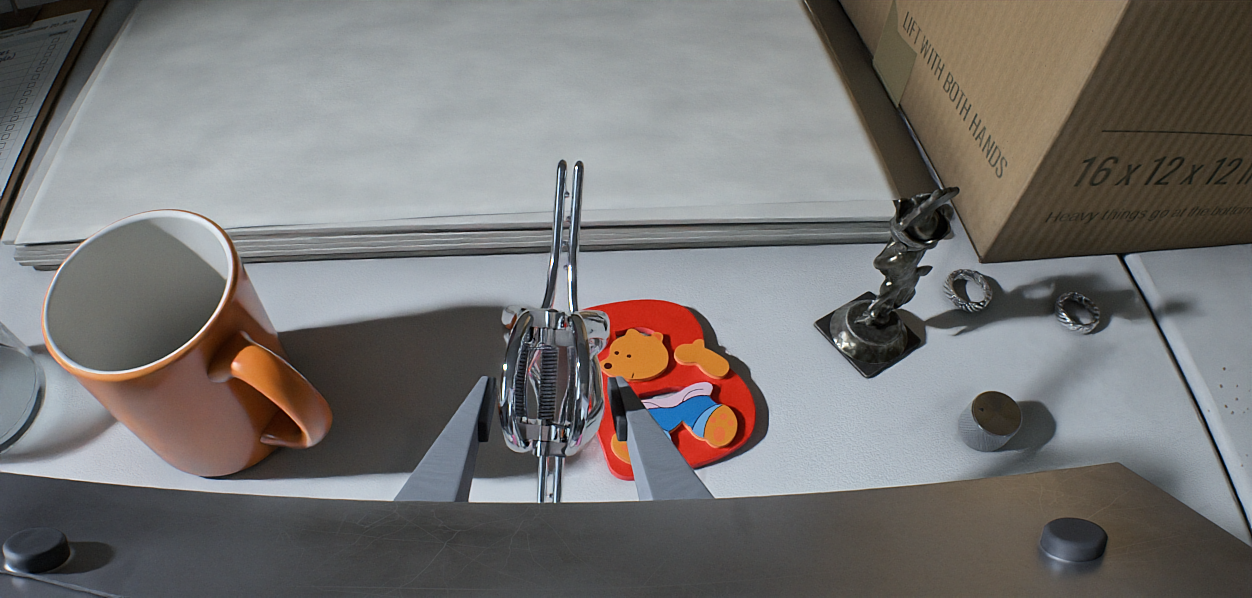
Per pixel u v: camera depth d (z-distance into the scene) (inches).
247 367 9.81
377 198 14.80
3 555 2.09
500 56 17.77
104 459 12.07
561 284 15.16
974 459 13.20
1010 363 14.53
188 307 12.66
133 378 9.16
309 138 15.75
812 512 2.86
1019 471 13.06
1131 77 11.89
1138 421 13.77
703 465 12.96
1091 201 14.73
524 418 6.85
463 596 2.26
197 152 15.41
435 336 14.25
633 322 14.46
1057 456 13.26
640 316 14.55
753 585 2.36
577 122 16.43
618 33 18.57
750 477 12.86
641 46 18.27
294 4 18.99
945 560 2.46
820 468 13.01
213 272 11.96
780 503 2.94
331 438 12.81
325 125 16.04
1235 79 12.14
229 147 15.52
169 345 12.92
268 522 2.61
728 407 13.33
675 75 17.64
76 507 2.52
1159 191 14.72
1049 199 14.48
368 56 17.59
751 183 15.60
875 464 13.09
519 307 7.13
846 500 2.95
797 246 16.10
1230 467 13.28
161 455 11.43
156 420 10.13
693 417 13.17
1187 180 14.53
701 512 2.87
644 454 5.72
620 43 18.31
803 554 2.55
